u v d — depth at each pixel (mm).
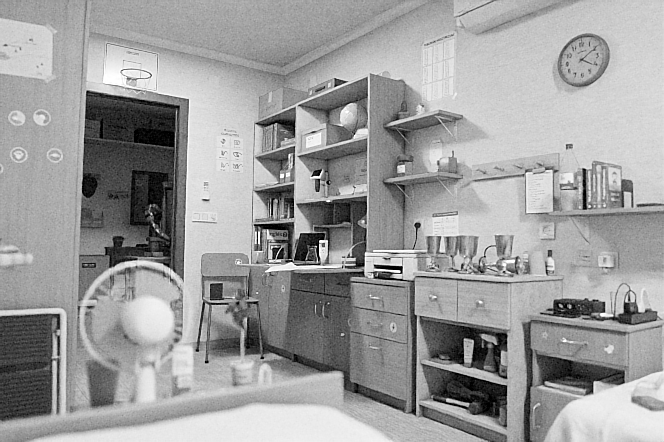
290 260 4122
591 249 2385
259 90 4673
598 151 2376
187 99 4264
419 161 3337
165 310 993
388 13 3599
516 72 2759
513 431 2216
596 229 2370
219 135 4430
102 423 804
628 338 1906
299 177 3977
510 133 2777
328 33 3991
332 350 3449
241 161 4544
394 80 3398
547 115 2599
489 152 2887
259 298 4351
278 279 4101
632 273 2229
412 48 3431
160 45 4143
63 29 1996
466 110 3034
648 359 1997
